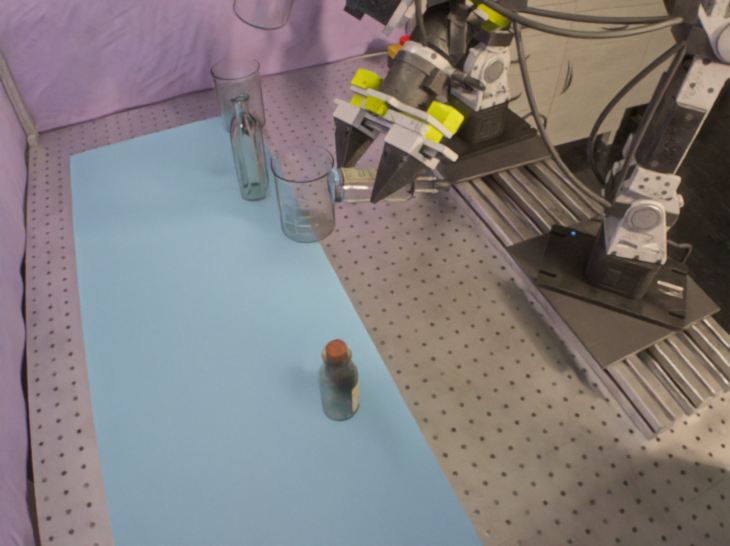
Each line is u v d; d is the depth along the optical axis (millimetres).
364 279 801
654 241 633
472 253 837
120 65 1047
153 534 554
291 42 1169
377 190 551
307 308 762
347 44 1233
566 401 674
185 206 905
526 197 865
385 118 543
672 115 513
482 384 685
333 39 1206
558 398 670
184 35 1062
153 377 685
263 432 638
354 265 820
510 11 436
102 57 1020
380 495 589
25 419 638
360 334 733
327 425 645
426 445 628
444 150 490
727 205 2235
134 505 574
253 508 577
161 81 1106
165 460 611
